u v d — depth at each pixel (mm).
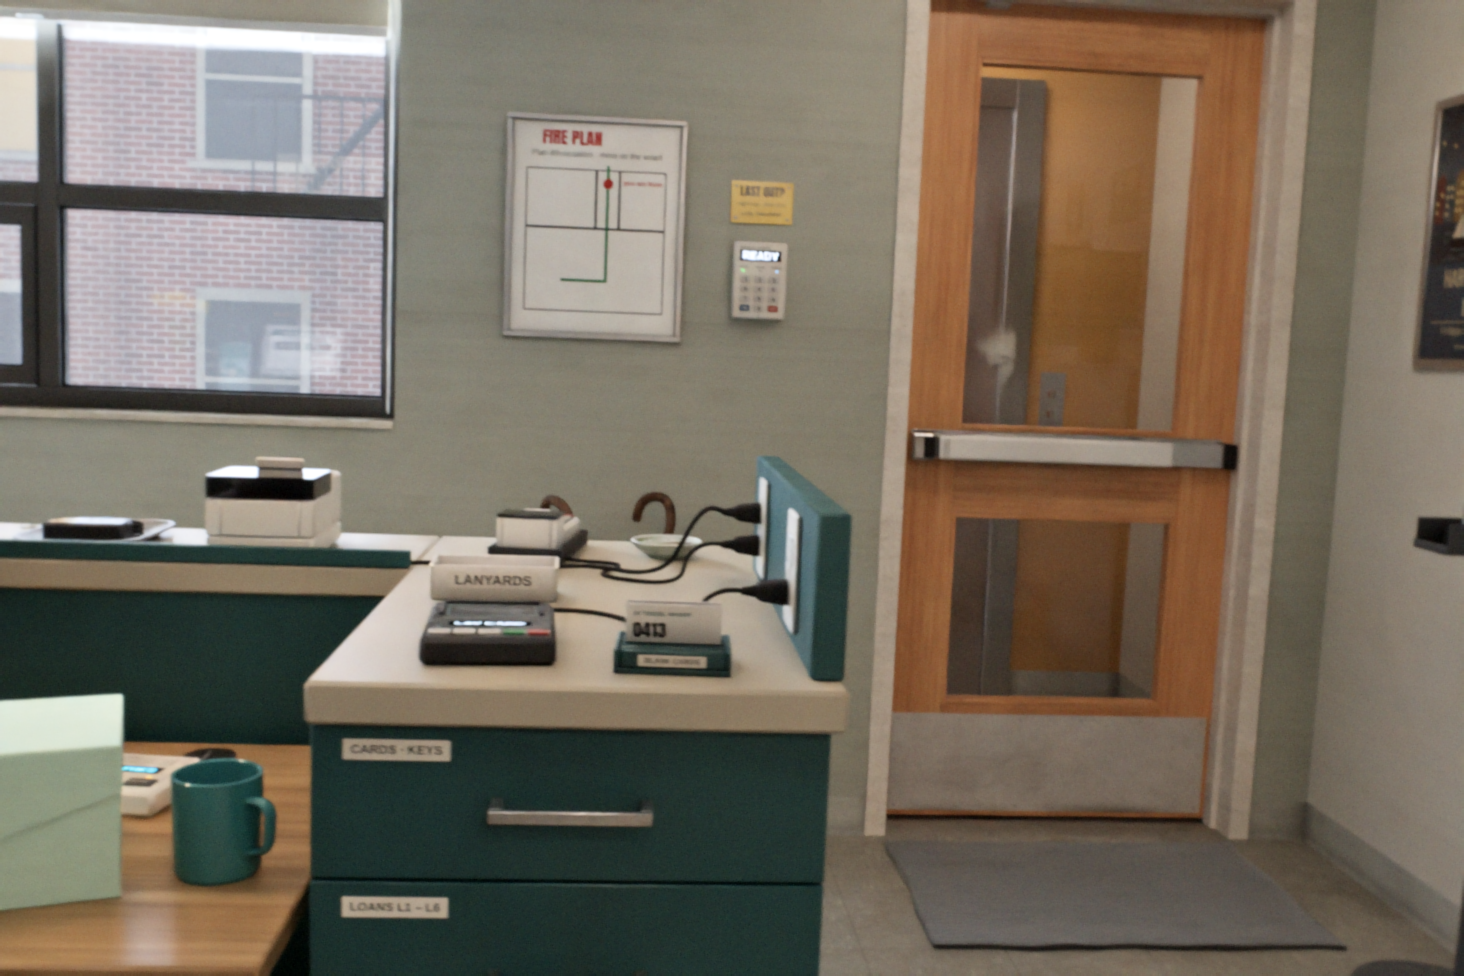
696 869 1191
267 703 1697
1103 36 3433
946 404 3509
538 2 3211
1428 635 3065
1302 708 3551
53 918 1163
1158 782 3667
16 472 3243
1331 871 3363
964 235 3464
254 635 1687
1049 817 3667
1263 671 3532
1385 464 3263
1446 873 2966
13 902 1176
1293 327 3434
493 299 3281
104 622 1671
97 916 1171
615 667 1199
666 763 1178
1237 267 3525
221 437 3270
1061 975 2744
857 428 3381
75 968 1080
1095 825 3631
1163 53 3449
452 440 3311
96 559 1654
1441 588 3021
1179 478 3577
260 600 1682
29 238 3286
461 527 3336
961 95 3423
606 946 1193
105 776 1192
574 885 1185
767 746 1183
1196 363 3546
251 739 1701
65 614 1667
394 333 3365
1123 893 3158
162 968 1086
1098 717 3633
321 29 3194
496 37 3213
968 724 3609
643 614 1218
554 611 1453
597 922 1190
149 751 1624
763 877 1196
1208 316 3534
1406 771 3132
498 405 3310
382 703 1139
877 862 3311
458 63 3213
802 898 1201
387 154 3316
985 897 3108
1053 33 3423
